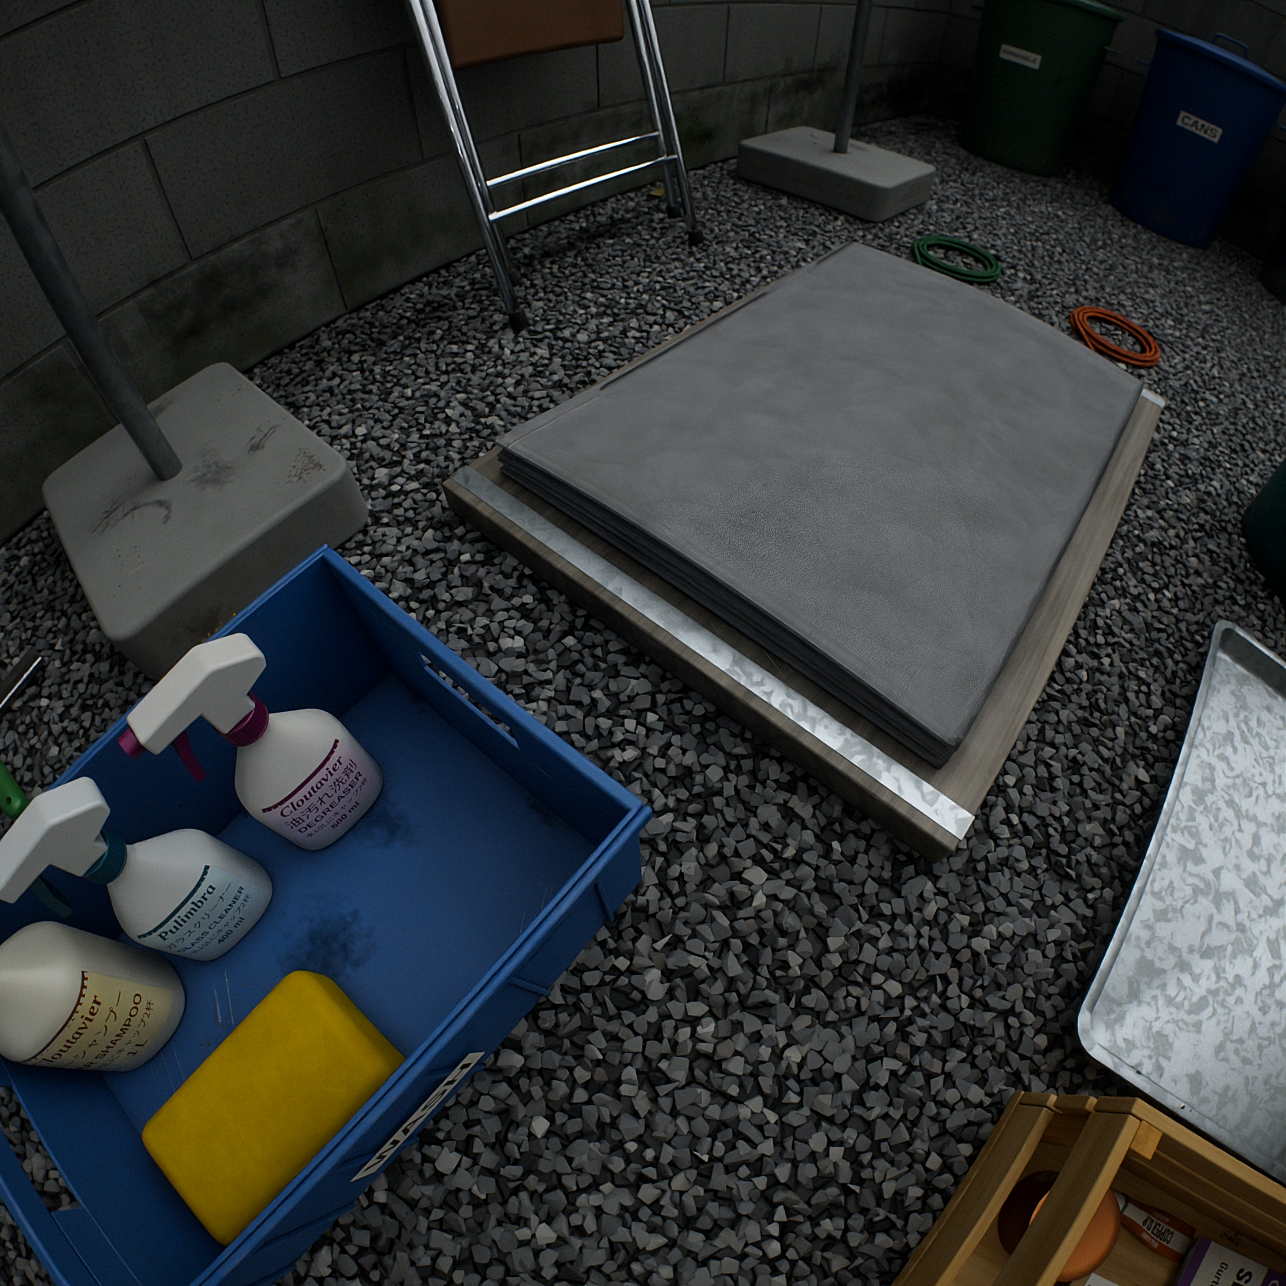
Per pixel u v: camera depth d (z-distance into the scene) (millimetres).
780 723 524
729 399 699
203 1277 194
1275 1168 314
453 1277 324
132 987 346
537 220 1117
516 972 307
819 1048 426
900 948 465
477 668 596
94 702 553
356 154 775
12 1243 262
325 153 738
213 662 327
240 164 656
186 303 719
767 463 633
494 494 654
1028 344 801
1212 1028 411
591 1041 425
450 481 664
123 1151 309
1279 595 681
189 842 381
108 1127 316
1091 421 732
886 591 552
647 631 569
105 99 466
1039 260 1188
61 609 615
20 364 571
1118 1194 329
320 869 475
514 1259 335
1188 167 1247
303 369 856
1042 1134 341
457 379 843
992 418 711
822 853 510
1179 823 514
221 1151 306
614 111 1067
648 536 582
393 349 885
